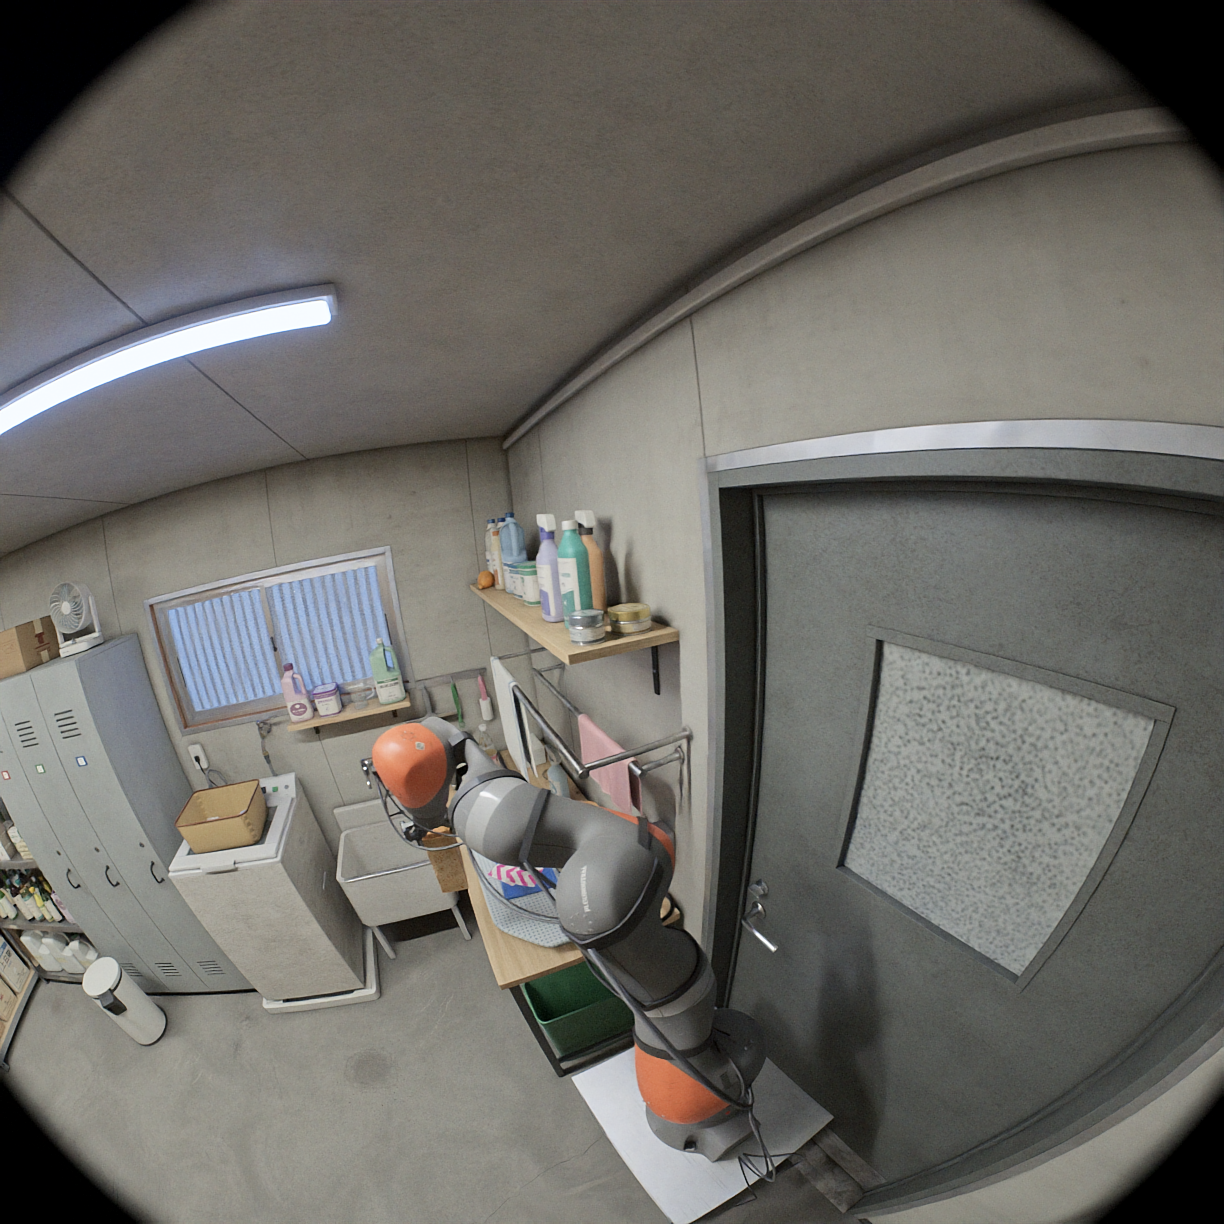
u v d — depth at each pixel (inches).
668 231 17.85
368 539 66.05
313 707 66.17
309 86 4.17
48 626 32.75
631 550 39.61
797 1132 18.98
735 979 42.04
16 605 30.54
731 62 5.99
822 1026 28.43
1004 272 8.52
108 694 36.99
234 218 8.58
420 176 10.88
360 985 53.75
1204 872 5.13
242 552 55.92
